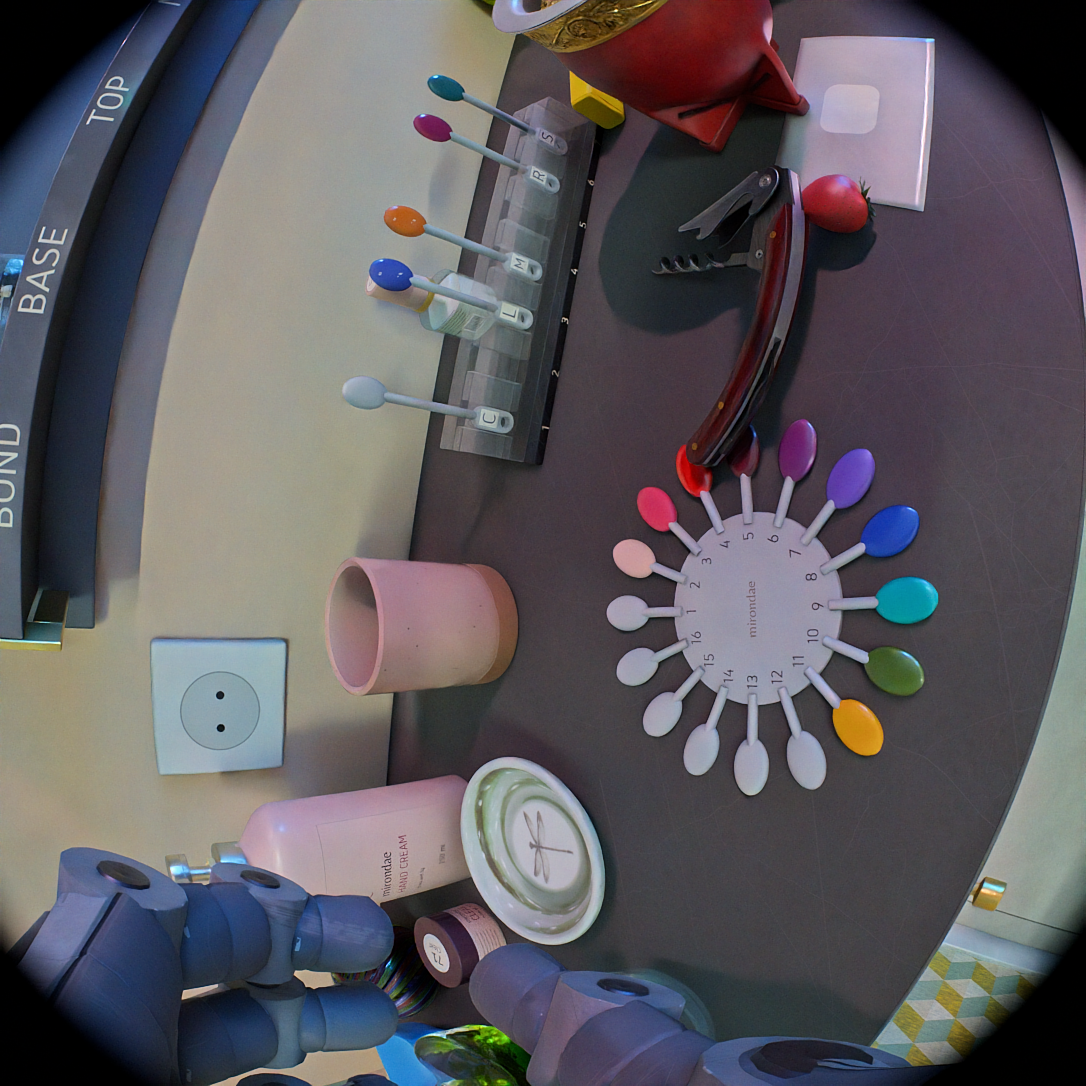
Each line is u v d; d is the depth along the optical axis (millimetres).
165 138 209
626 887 233
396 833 274
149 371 254
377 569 258
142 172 208
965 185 135
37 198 172
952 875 133
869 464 169
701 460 206
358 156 300
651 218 243
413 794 294
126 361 244
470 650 275
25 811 223
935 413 154
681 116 193
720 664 208
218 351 278
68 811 244
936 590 153
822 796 175
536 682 284
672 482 232
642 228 247
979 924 656
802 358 191
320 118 276
